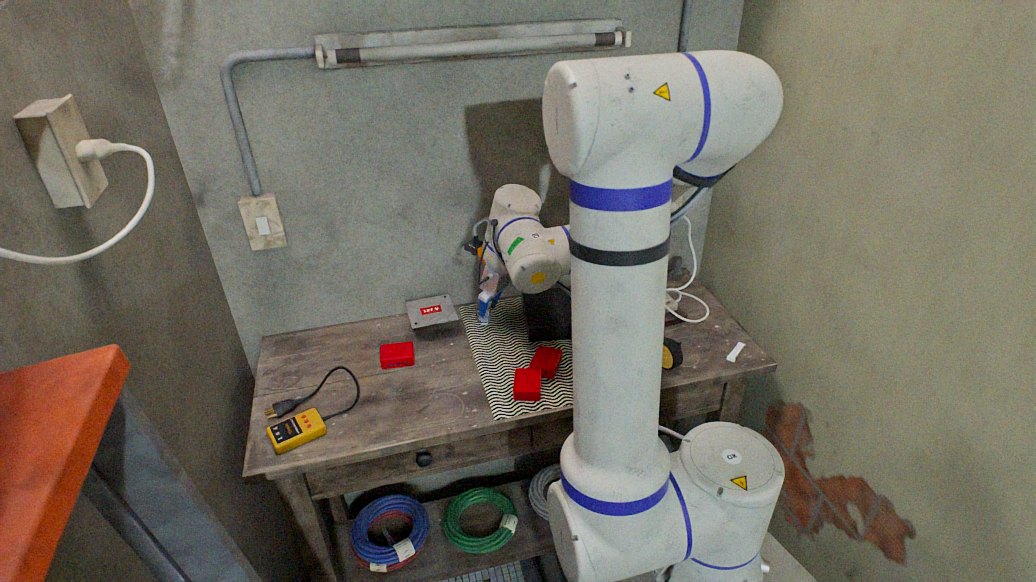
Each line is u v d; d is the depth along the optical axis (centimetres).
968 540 101.1
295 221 134.7
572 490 83.5
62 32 79.1
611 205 64.7
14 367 58.5
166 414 94.1
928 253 100.4
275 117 122.2
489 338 145.8
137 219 69.9
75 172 69.2
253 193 127.0
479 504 180.4
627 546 83.8
